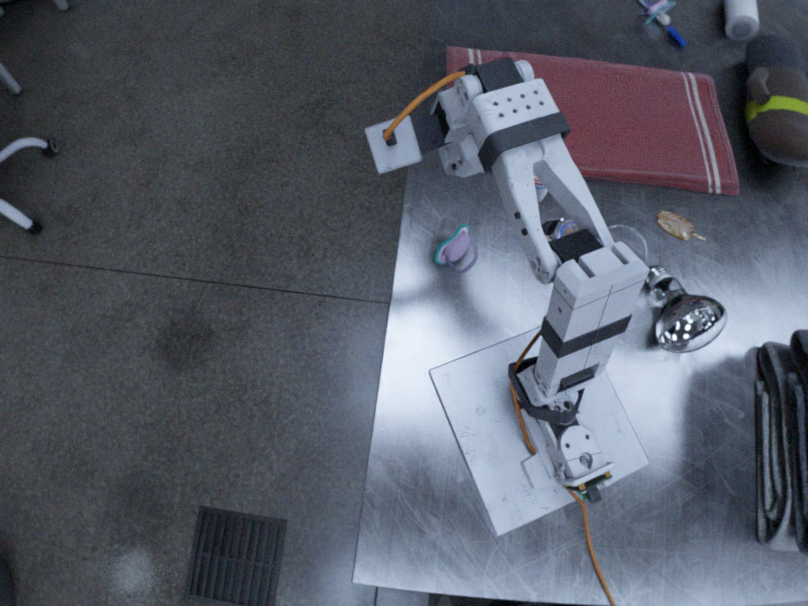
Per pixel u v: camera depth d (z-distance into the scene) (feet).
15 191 5.176
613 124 2.023
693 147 2.002
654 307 1.788
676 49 2.235
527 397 1.377
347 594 3.996
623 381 1.693
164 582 3.959
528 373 1.291
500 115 0.992
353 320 4.792
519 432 1.593
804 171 2.029
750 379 1.706
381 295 4.886
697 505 1.558
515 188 0.991
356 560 1.483
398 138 1.160
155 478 4.247
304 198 5.222
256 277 4.910
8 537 3.986
